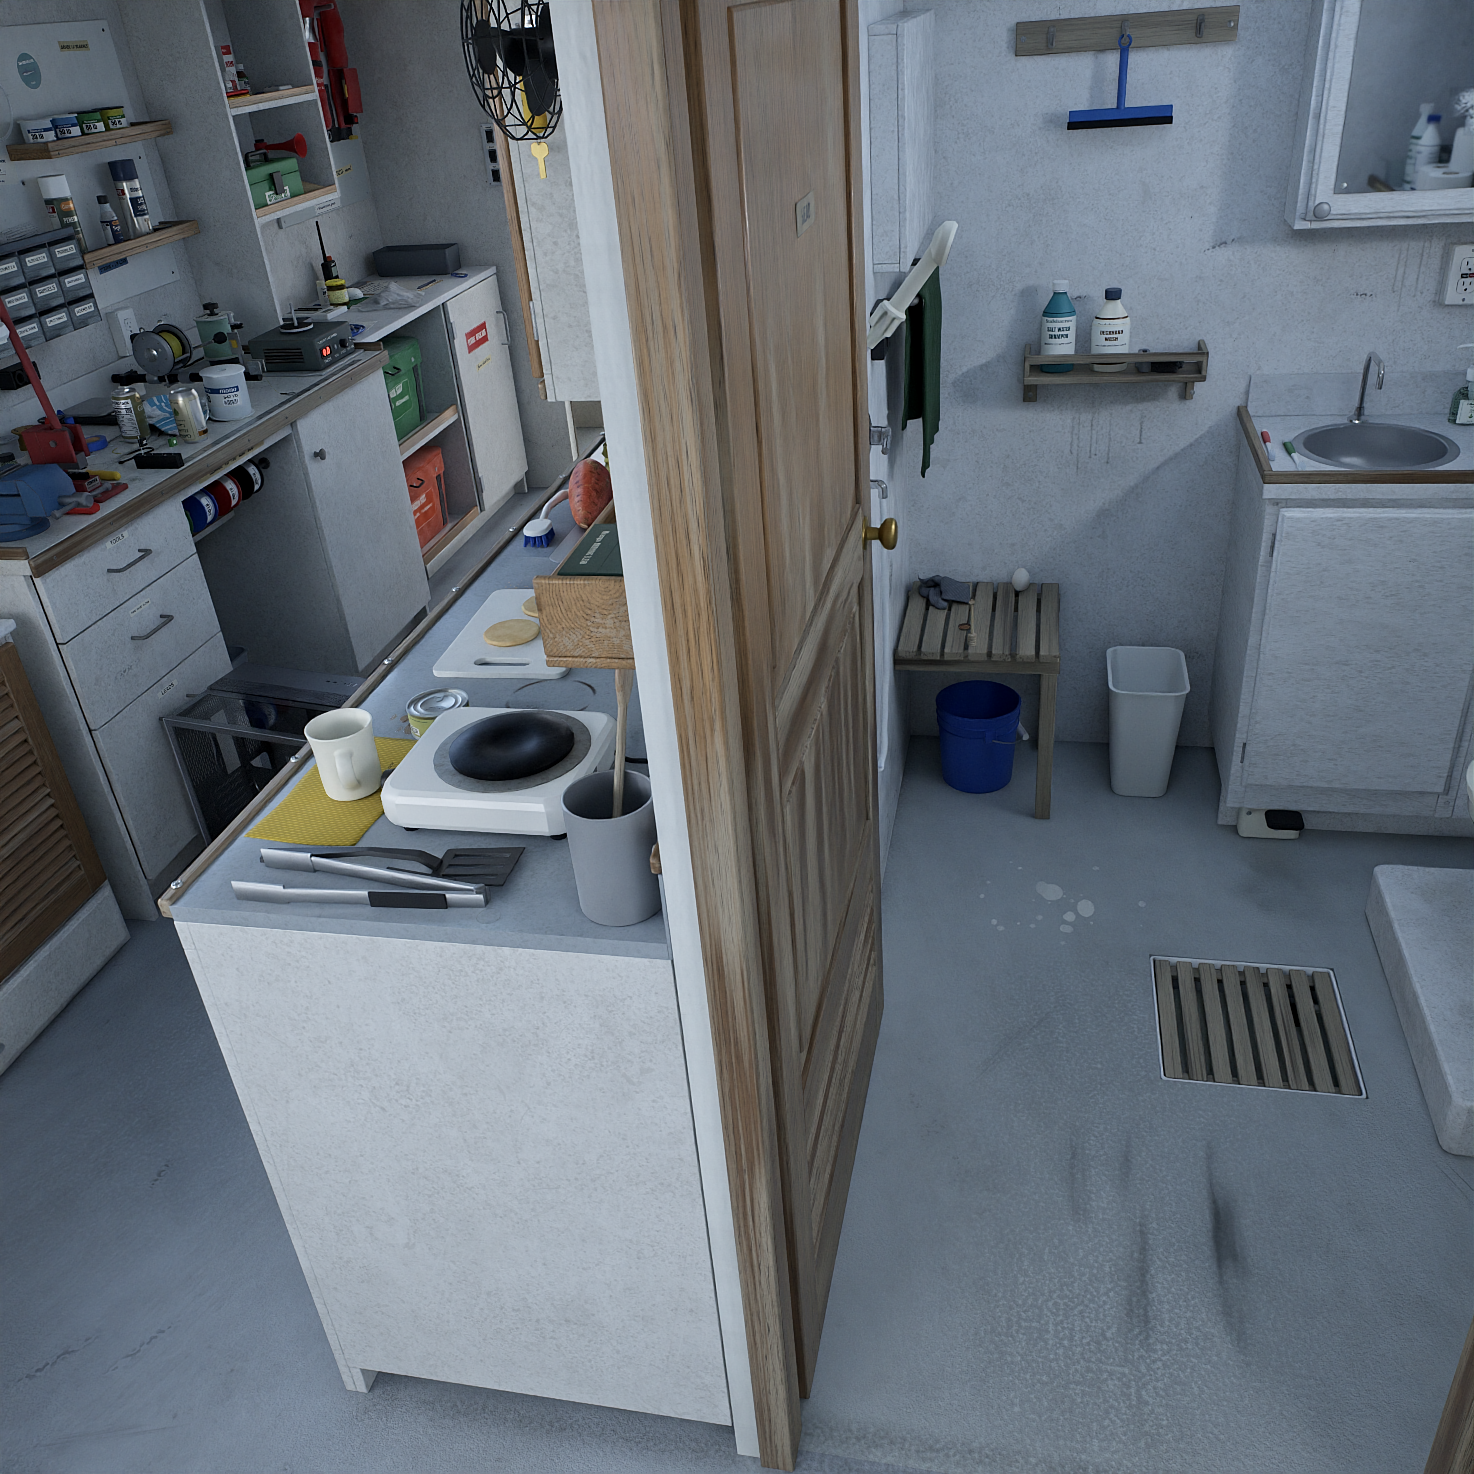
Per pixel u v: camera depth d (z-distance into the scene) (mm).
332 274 4561
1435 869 2636
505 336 5079
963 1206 2154
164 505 2952
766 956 1462
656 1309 1695
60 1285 2153
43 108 3319
